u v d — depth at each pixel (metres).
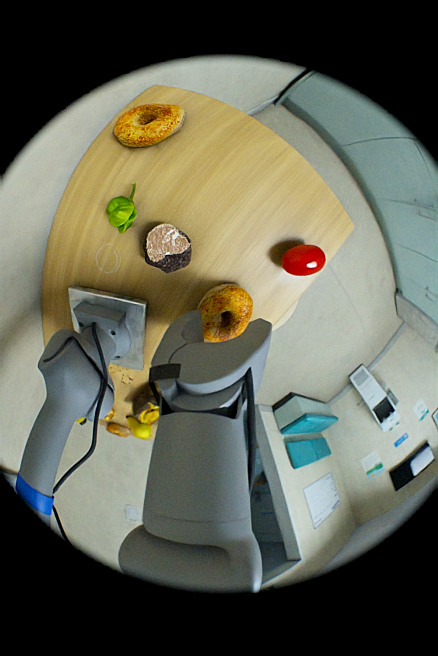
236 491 0.055
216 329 0.241
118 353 0.235
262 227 0.199
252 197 0.174
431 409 0.670
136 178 0.136
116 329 0.203
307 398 2.001
